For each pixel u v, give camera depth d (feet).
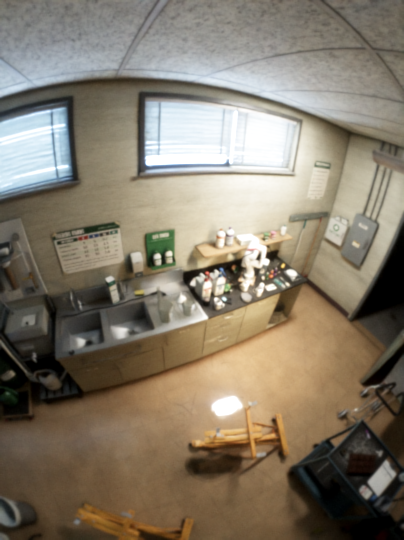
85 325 6.701
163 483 4.366
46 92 3.316
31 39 1.076
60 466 4.078
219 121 5.830
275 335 9.803
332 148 8.213
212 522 3.219
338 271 10.964
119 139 4.858
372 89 2.121
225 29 1.609
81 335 6.711
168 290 7.815
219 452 5.401
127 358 6.331
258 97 5.642
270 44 1.837
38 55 1.571
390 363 7.732
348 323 10.337
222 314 7.077
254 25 1.407
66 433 5.198
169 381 7.670
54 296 6.247
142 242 6.824
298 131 6.965
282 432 5.663
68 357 5.136
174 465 4.947
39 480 3.310
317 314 10.987
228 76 3.806
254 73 3.310
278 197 8.361
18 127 3.550
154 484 4.301
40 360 7.344
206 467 4.938
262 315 8.592
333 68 2.002
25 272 5.349
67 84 3.456
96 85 3.802
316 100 4.351
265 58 2.382
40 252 5.383
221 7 1.117
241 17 1.274
